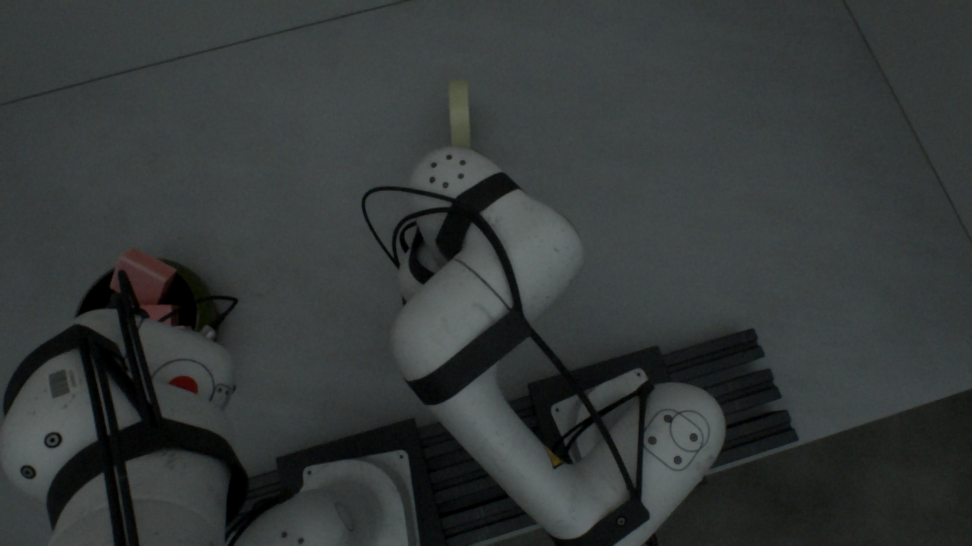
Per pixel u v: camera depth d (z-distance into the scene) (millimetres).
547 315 834
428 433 754
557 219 446
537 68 938
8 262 858
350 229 869
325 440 791
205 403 377
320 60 944
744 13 963
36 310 839
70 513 275
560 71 936
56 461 311
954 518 1449
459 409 424
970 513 1451
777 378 810
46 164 899
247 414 801
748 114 915
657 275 849
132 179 892
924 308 834
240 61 944
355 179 890
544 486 440
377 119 916
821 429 792
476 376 423
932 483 1471
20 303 842
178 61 945
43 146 907
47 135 912
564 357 819
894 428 1506
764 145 901
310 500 486
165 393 358
